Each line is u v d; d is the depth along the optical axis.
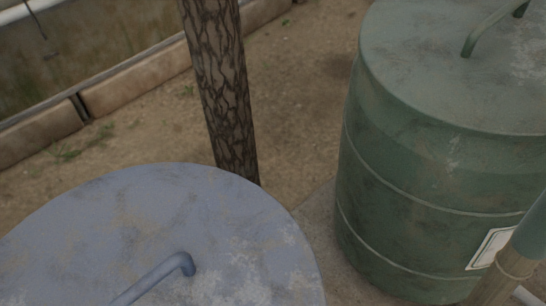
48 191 1.926
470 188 0.670
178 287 0.473
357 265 1.036
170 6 2.092
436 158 0.653
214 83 0.744
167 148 2.037
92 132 2.118
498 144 0.611
